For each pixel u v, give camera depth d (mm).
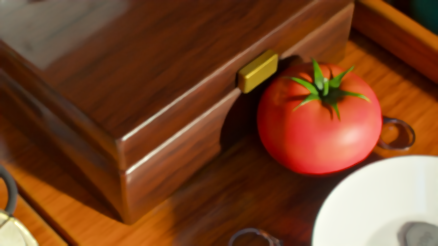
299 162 384
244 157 420
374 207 385
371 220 384
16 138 424
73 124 367
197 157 401
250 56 383
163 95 358
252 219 396
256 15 392
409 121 438
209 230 392
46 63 369
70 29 383
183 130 377
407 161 391
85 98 356
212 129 396
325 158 380
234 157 420
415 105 445
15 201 384
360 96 386
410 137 431
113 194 379
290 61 417
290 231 392
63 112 367
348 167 389
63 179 408
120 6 394
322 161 381
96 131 352
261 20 390
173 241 387
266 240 389
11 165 413
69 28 384
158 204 399
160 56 373
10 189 386
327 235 367
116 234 389
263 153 422
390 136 431
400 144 428
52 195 402
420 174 391
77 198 401
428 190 390
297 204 402
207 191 406
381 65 464
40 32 382
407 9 802
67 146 388
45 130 397
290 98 384
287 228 393
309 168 385
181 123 371
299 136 378
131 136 346
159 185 389
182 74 366
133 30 384
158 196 394
